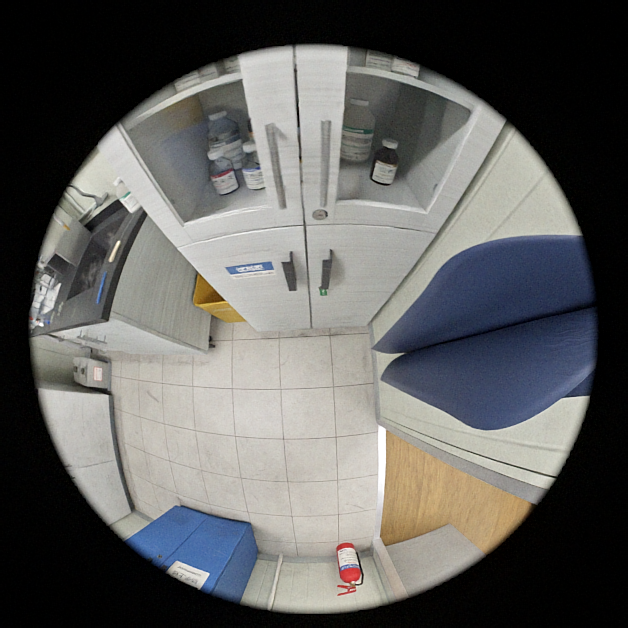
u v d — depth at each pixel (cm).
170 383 110.1
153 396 107.0
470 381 20.2
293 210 32.5
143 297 53.5
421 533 75.3
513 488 12.8
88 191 29.8
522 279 13.1
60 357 71.4
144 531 37.0
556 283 9.1
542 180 7.6
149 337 62.9
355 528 82.4
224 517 83.5
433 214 31.2
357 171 42.5
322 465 97.8
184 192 33.5
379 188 40.2
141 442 95.9
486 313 23.0
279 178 21.3
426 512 81.9
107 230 48.1
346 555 63.8
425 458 95.8
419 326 36.3
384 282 62.1
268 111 13.1
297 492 92.4
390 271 55.2
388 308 86.3
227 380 111.6
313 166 23.1
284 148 19.5
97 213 43.8
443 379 27.3
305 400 108.7
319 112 13.9
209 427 103.2
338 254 47.3
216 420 104.7
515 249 11.1
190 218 38.5
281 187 23.0
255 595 31.3
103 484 53.6
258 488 92.6
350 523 84.0
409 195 40.0
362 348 116.3
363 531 81.1
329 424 104.8
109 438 82.3
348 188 39.8
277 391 110.1
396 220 34.7
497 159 13.9
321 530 82.6
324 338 118.1
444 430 41.2
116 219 46.0
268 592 35.5
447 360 29.0
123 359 113.8
